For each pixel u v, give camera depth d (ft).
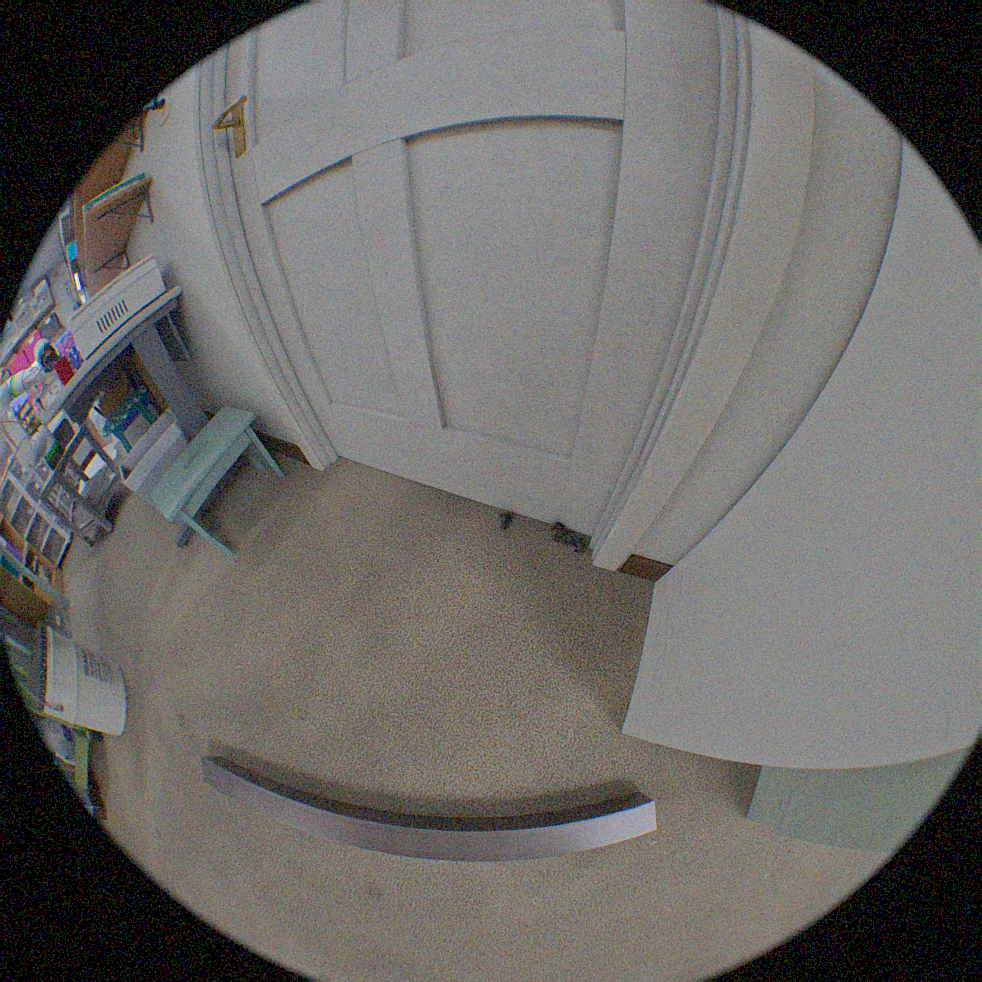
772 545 0.863
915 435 0.248
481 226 0.944
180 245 0.860
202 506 2.358
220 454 1.866
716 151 0.363
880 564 0.332
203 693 1.295
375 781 1.223
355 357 1.786
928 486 0.204
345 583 2.114
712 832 0.817
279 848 0.608
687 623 1.360
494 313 1.276
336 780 1.172
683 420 1.057
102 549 1.824
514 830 0.941
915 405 0.238
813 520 0.656
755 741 0.498
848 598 0.415
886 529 0.335
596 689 1.678
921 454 0.229
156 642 1.403
